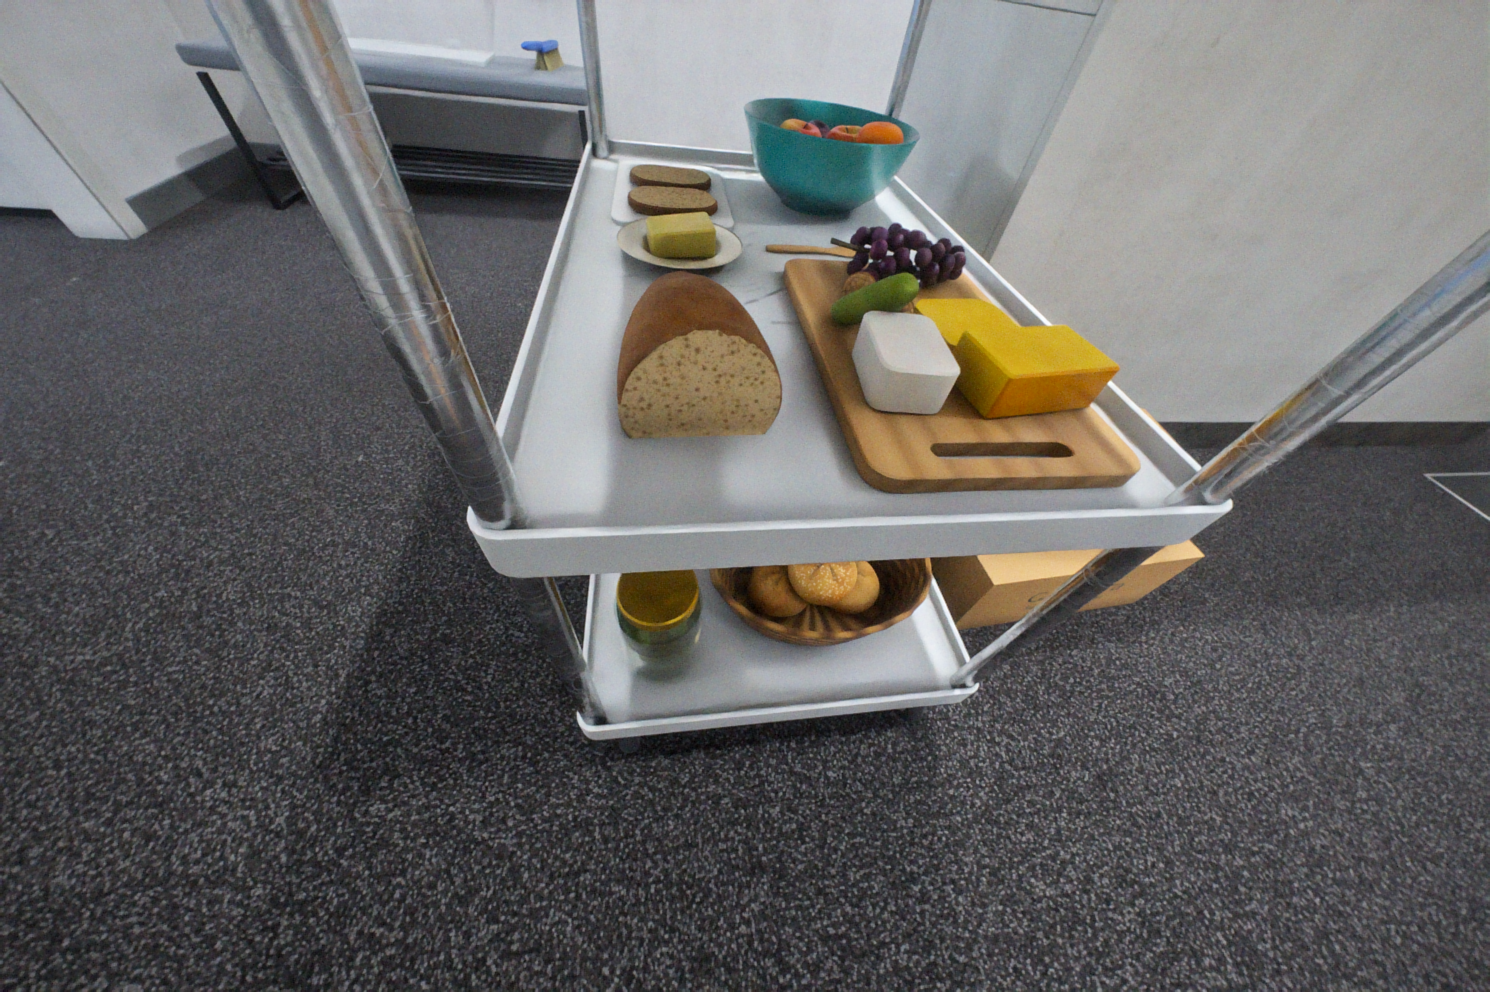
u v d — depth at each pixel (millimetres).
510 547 249
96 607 686
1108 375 358
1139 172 698
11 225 1343
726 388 310
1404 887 626
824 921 543
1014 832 621
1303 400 266
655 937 520
